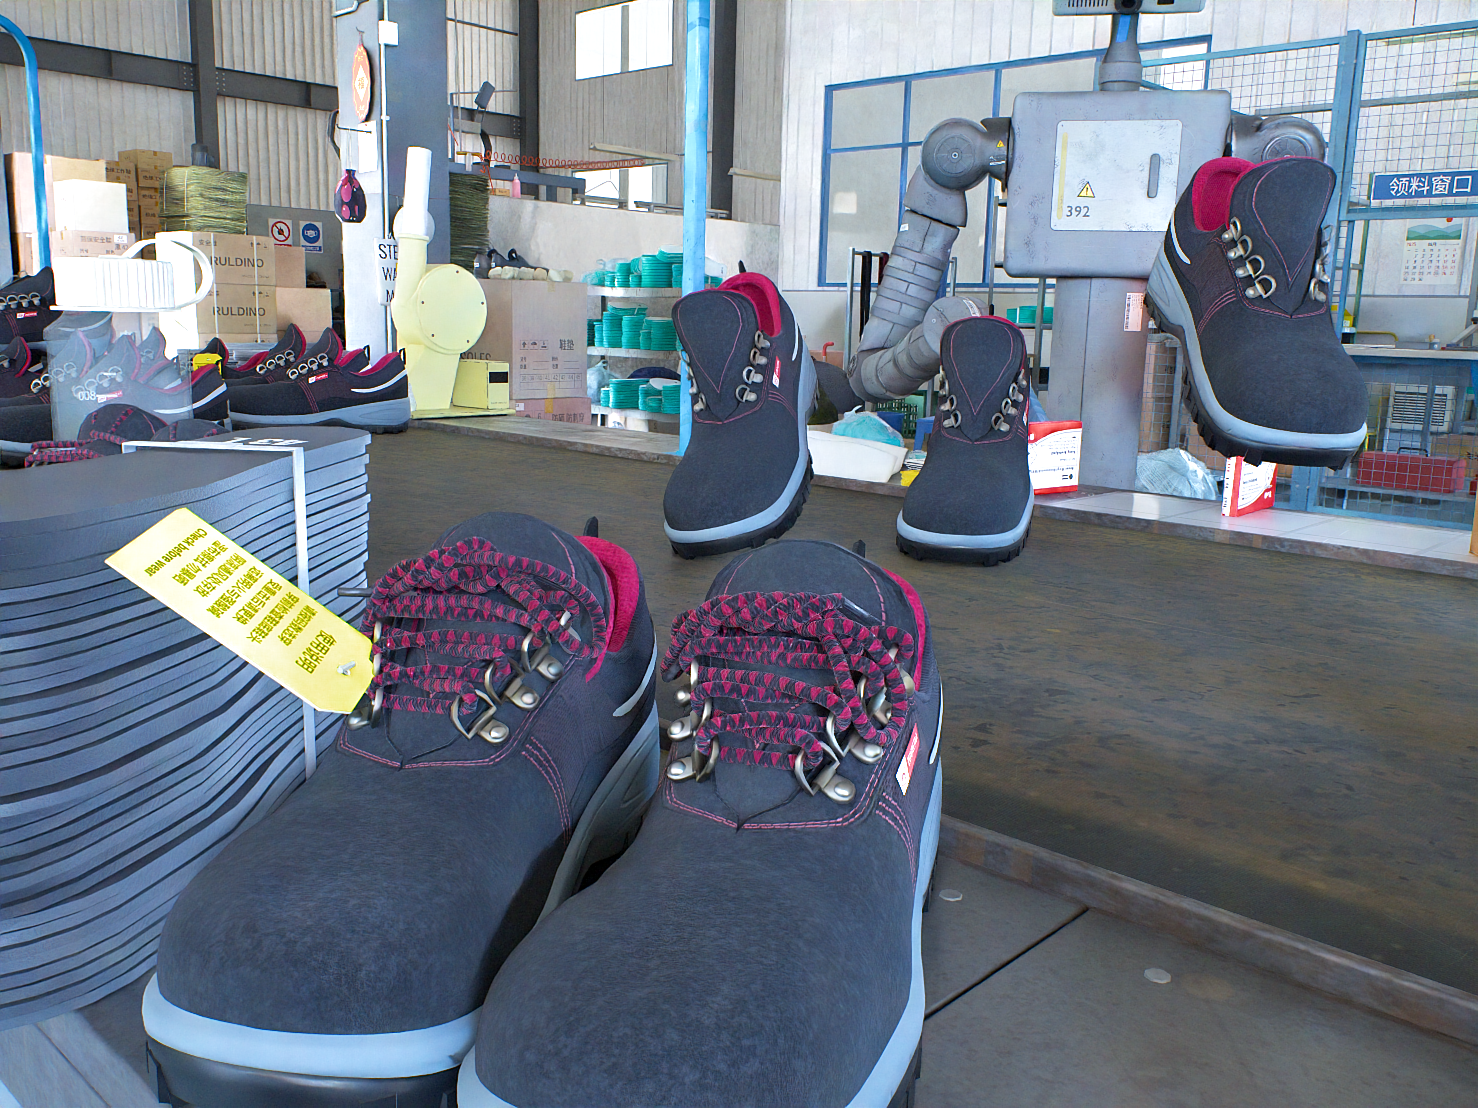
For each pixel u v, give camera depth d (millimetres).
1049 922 444
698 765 357
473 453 1823
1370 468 6116
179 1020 300
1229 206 877
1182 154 1870
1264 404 805
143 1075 343
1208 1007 392
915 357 1847
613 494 1452
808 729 357
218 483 420
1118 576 1057
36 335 1930
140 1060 350
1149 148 1877
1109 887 454
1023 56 10882
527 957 293
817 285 12745
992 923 442
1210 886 476
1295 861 501
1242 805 558
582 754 430
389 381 2045
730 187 23796
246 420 1955
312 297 10808
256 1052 291
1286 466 6343
